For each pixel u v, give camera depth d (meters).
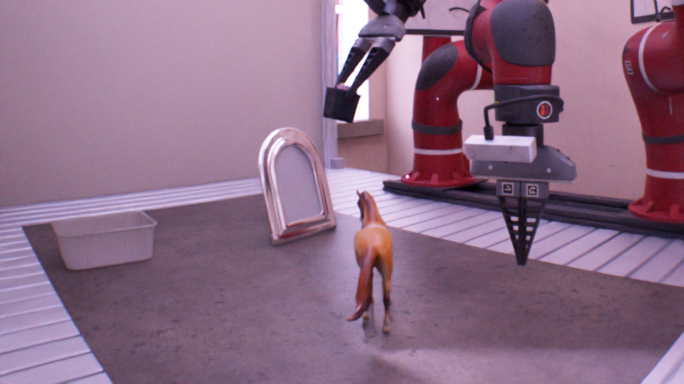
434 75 1.420
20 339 0.530
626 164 1.630
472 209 1.338
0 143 1.150
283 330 0.651
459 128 1.504
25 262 0.786
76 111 1.318
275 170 1.049
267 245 1.016
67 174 1.291
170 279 0.796
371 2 1.039
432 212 1.311
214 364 0.546
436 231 1.143
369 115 2.261
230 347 0.591
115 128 1.408
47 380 0.456
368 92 2.258
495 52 0.781
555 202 1.360
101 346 0.546
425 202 1.419
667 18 1.094
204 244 0.998
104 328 0.594
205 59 1.635
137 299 0.701
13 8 1.176
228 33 1.697
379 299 0.770
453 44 1.438
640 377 0.524
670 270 0.856
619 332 0.639
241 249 0.982
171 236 1.034
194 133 1.604
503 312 0.722
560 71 1.782
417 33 1.483
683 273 0.831
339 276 0.862
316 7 1.966
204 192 1.488
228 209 1.295
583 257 0.948
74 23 1.313
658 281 0.811
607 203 1.268
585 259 0.936
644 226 1.071
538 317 0.701
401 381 0.539
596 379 0.530
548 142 1.813
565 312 0.713
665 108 1.055
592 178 1.706
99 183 1.363
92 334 0.572
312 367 0.561
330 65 1.967
